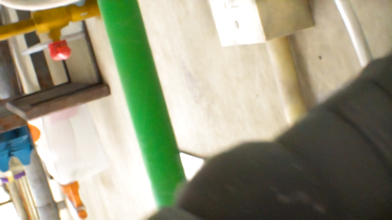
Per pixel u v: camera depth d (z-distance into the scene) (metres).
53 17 0.901
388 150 0.077
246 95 0.562
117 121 1.074
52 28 0.908
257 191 0.071
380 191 0.076
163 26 0.708
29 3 0.398
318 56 0.433
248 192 0.071
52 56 0.915
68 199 1.367
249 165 0.073
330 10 0.402
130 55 0.269
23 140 1.484
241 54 0.545
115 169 1.224
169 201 0.274
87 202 1.751
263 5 0.413
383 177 0.076
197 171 0.078
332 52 0.416
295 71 0.455
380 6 0.355
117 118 1.067
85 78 1.216
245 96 0.565
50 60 1.560
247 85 0.554
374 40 0.370
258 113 0.551
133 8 0.270
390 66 0.082
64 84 1.364
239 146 0.079
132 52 0.269
